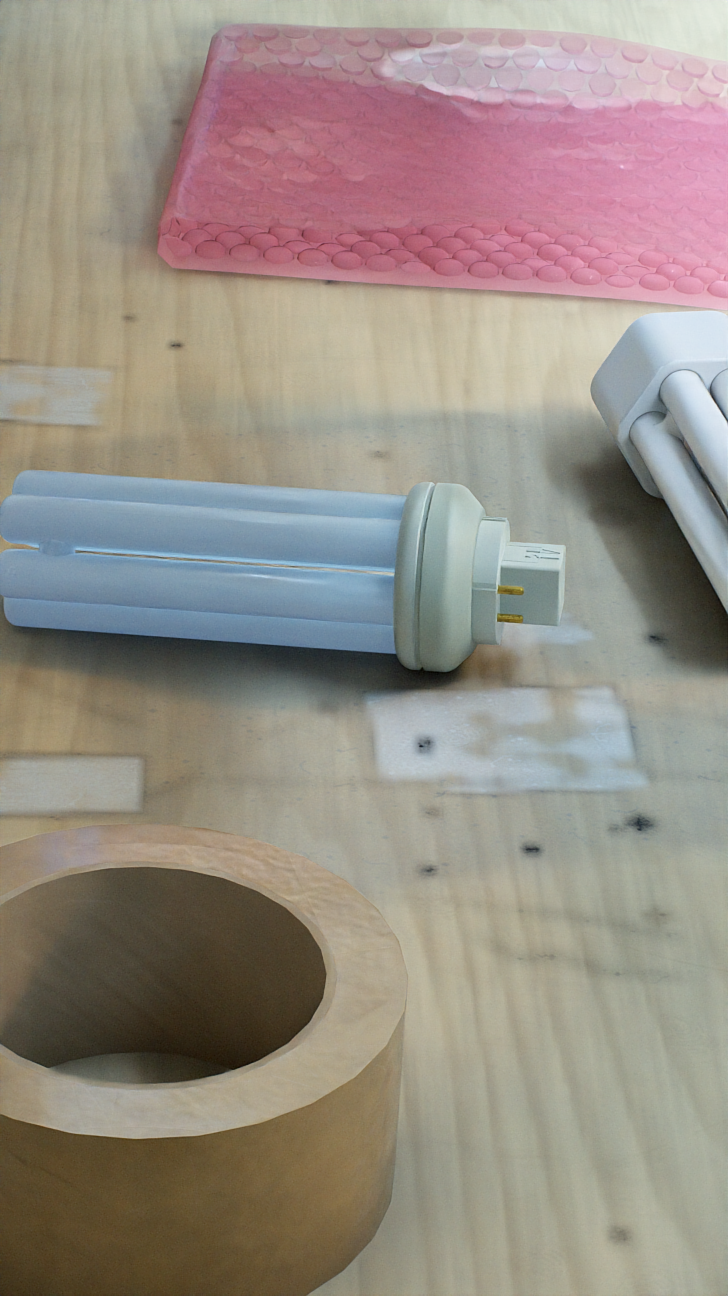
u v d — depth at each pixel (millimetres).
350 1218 653
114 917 696
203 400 981
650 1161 691
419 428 972
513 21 1266
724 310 1052
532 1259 664
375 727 831
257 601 837
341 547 834
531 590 839
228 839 700
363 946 670
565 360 1016
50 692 838
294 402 983
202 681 846
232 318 1030
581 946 755
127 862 691
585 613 884
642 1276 661
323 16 1262
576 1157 691
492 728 833
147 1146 616
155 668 850
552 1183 684
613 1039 726
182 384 990
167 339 1016
